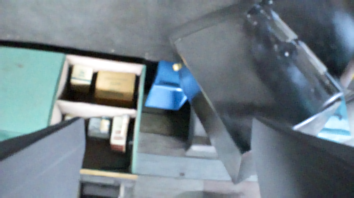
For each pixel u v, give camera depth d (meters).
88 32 1.720
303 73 1.089
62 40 1.808
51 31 1.709
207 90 1.115
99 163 2.112
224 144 1.182
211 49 1.221
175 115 2.438
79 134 0.092
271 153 0.080
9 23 1.612
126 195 2.070
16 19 1.577
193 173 2.270
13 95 1.608
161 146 2.300
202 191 2.226
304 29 1.007
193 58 1.210
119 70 1.966
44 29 1.687
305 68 1.100
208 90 1.114
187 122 2.436
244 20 1.287
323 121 1.127
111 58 1.941
